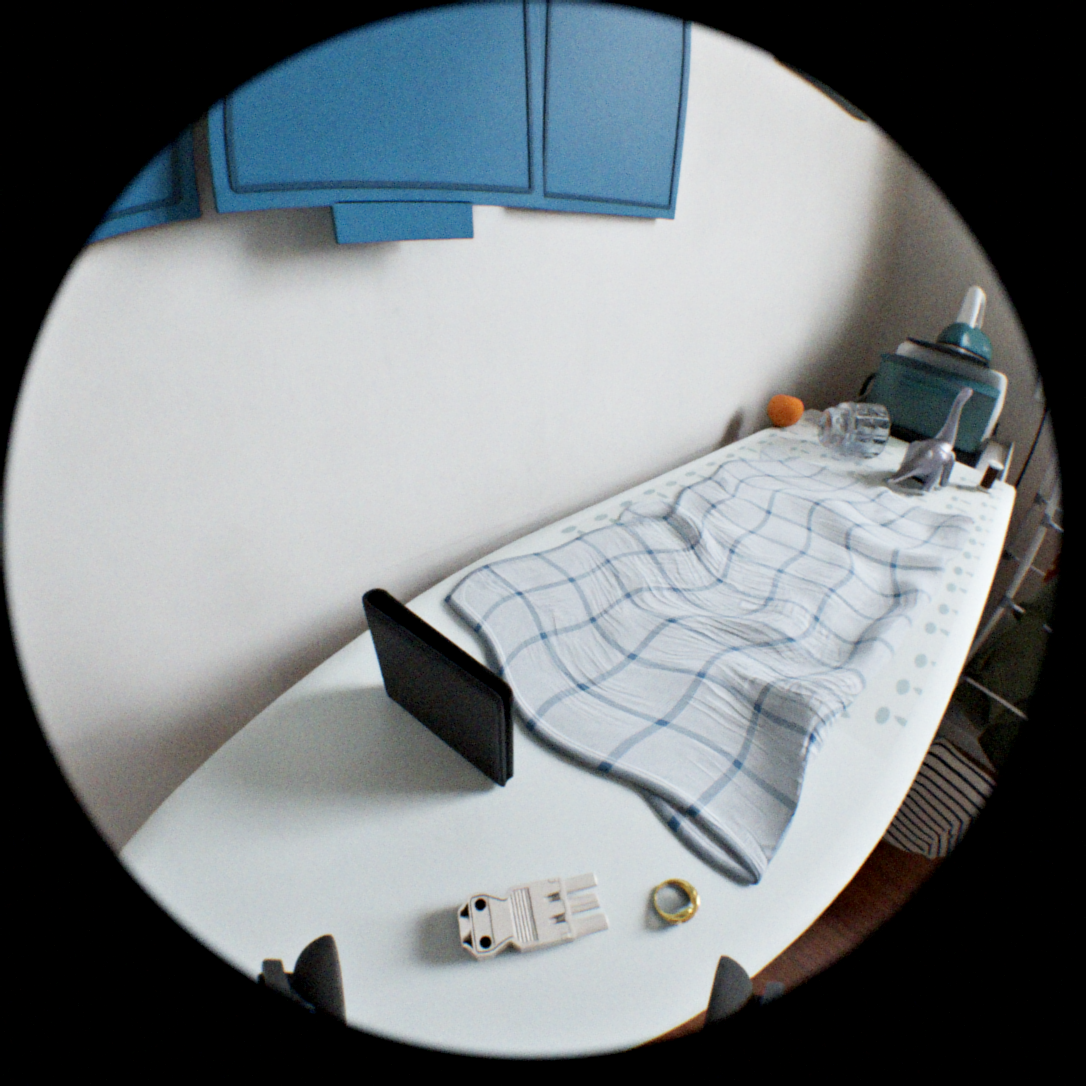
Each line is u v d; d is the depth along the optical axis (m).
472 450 0.451
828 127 0.574
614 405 0.556
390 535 0.435
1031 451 0.819
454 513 0.473
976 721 0.767
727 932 0.201
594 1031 0.166
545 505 0.560
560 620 0.376
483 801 0.259
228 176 0.212
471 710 0.236
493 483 0.489
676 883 0.220
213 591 0.348
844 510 0.508
